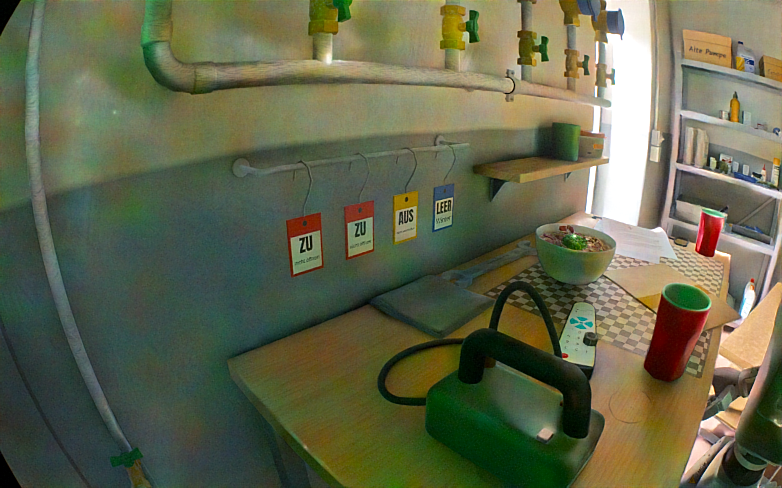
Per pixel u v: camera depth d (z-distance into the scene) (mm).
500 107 836
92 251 365
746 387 526
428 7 622
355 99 579
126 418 424
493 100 813
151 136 389
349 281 665
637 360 513
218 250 491
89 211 352
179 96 398
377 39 572
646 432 376
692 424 370
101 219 366
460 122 758
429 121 698
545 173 813
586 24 1072
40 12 208
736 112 1866
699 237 911
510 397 366
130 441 431
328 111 553
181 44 378
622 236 1028
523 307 675
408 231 637
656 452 343
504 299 395
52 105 284
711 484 378
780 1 1310
